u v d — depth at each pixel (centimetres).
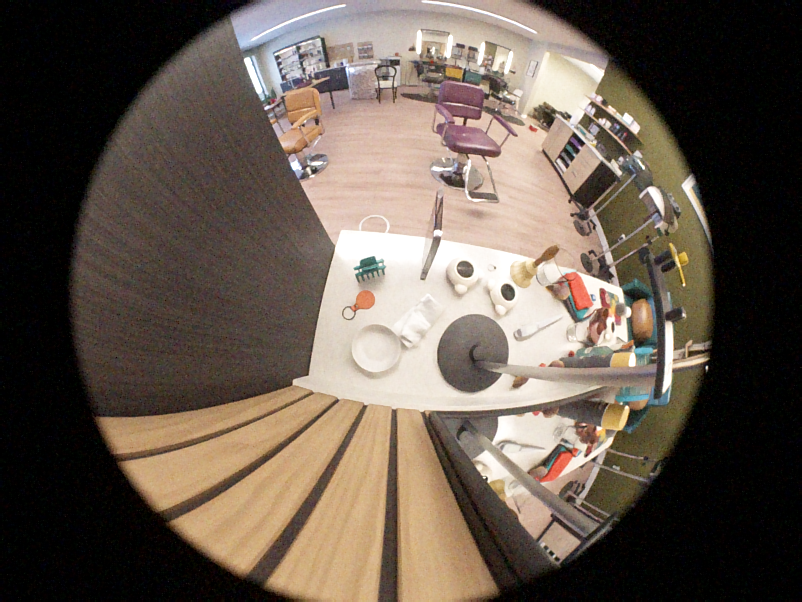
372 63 167.6
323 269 41.5
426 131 193.8
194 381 9.8
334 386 33.0
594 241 141.1
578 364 27.0
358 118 214.7
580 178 128.7
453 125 120.5
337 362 38.0
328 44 157.9
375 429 18.9
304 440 12.9
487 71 201.7
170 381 6.8
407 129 195.5
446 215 144.8
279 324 26.3
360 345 38.4
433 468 11.2
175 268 8.3
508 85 212.3
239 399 16.1
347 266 44.6
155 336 6.1
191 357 10.0
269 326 23.7
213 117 6.0
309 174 163.6
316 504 5.4
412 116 213.4
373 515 5.3
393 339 38.3
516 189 158.6
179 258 8.6
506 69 172.4
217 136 7.8
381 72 214.5
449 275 41.1
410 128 196.7
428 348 38.6
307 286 34.8
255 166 14.8
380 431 18.5
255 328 20.5
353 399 29.4
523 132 221.6
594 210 144.6
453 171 156.0
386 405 29.1
